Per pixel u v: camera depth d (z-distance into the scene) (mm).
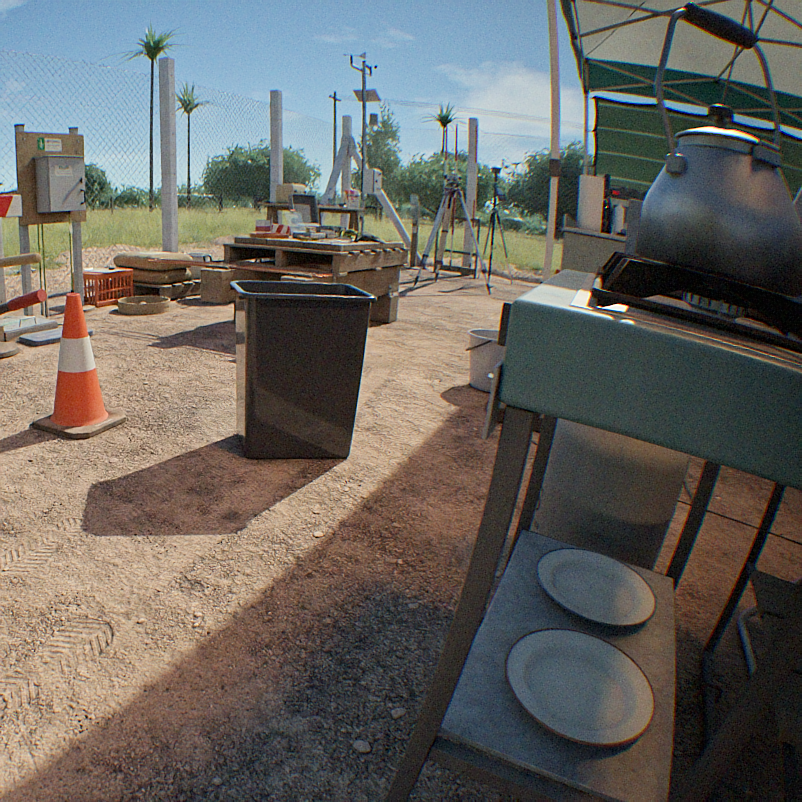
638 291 355
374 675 951
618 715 519
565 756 493
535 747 514
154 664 1010
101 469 1757
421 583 1186
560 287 488
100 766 806
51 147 3628
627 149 3235
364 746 806
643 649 614
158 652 1039
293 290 1829
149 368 2763
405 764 580
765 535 700
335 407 1715
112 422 2060
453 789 709
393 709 874
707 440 302
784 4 1490
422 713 549
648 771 442
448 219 5757
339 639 1046
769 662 288
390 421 2085
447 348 3186
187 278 4725
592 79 3242
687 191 315
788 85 2032
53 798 751
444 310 4441
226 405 2263
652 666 581
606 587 743
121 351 3079
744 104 2424
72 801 747
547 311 368
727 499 1402
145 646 1054
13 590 1215
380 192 7309
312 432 1751
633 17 2504
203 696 935
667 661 582
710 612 946
